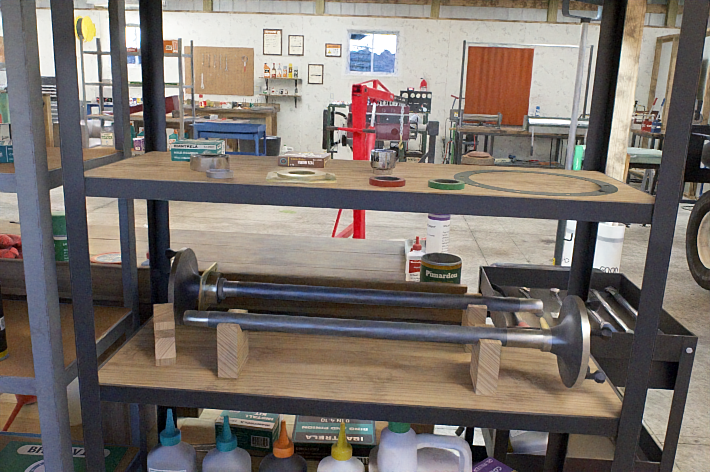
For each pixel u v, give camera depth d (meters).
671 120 0.936
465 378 1.195
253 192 1.014
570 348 1.107
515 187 1.075
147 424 2.167
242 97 10.654
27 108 1.003
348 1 10.255
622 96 2.634
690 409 2.866
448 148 10.613
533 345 1.135
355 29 10.252
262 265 1.864
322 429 2.023
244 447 2.105
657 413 2.822
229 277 1.493
